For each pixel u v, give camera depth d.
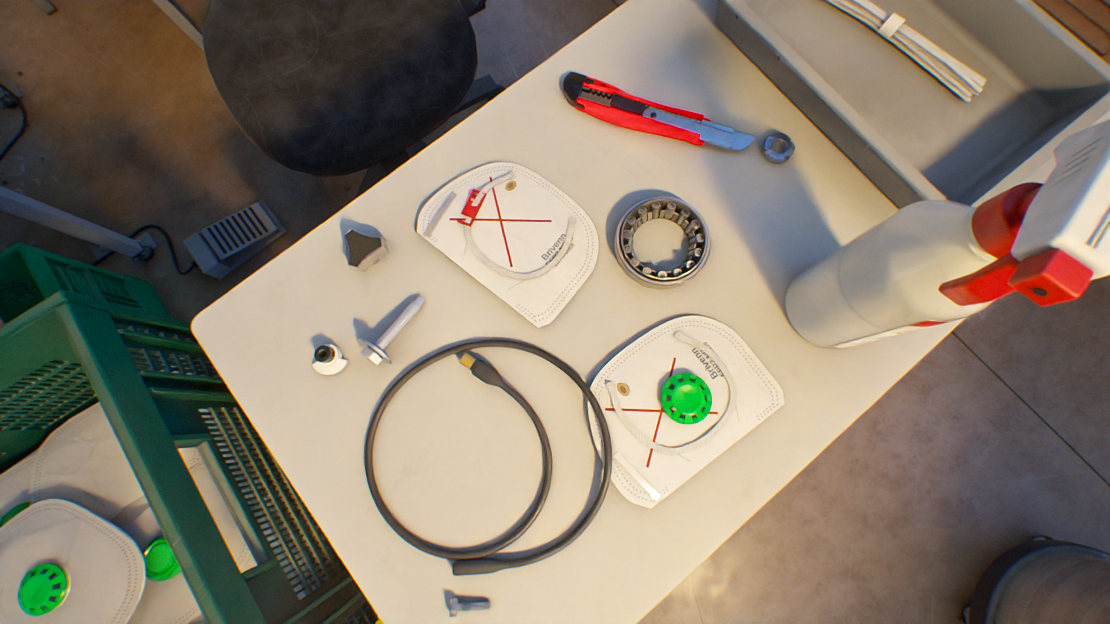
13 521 0.457
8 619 0.438
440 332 0.429
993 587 0.920
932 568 1.028
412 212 0.454
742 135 0.454
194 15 1.374
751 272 0.434
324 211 1.236
